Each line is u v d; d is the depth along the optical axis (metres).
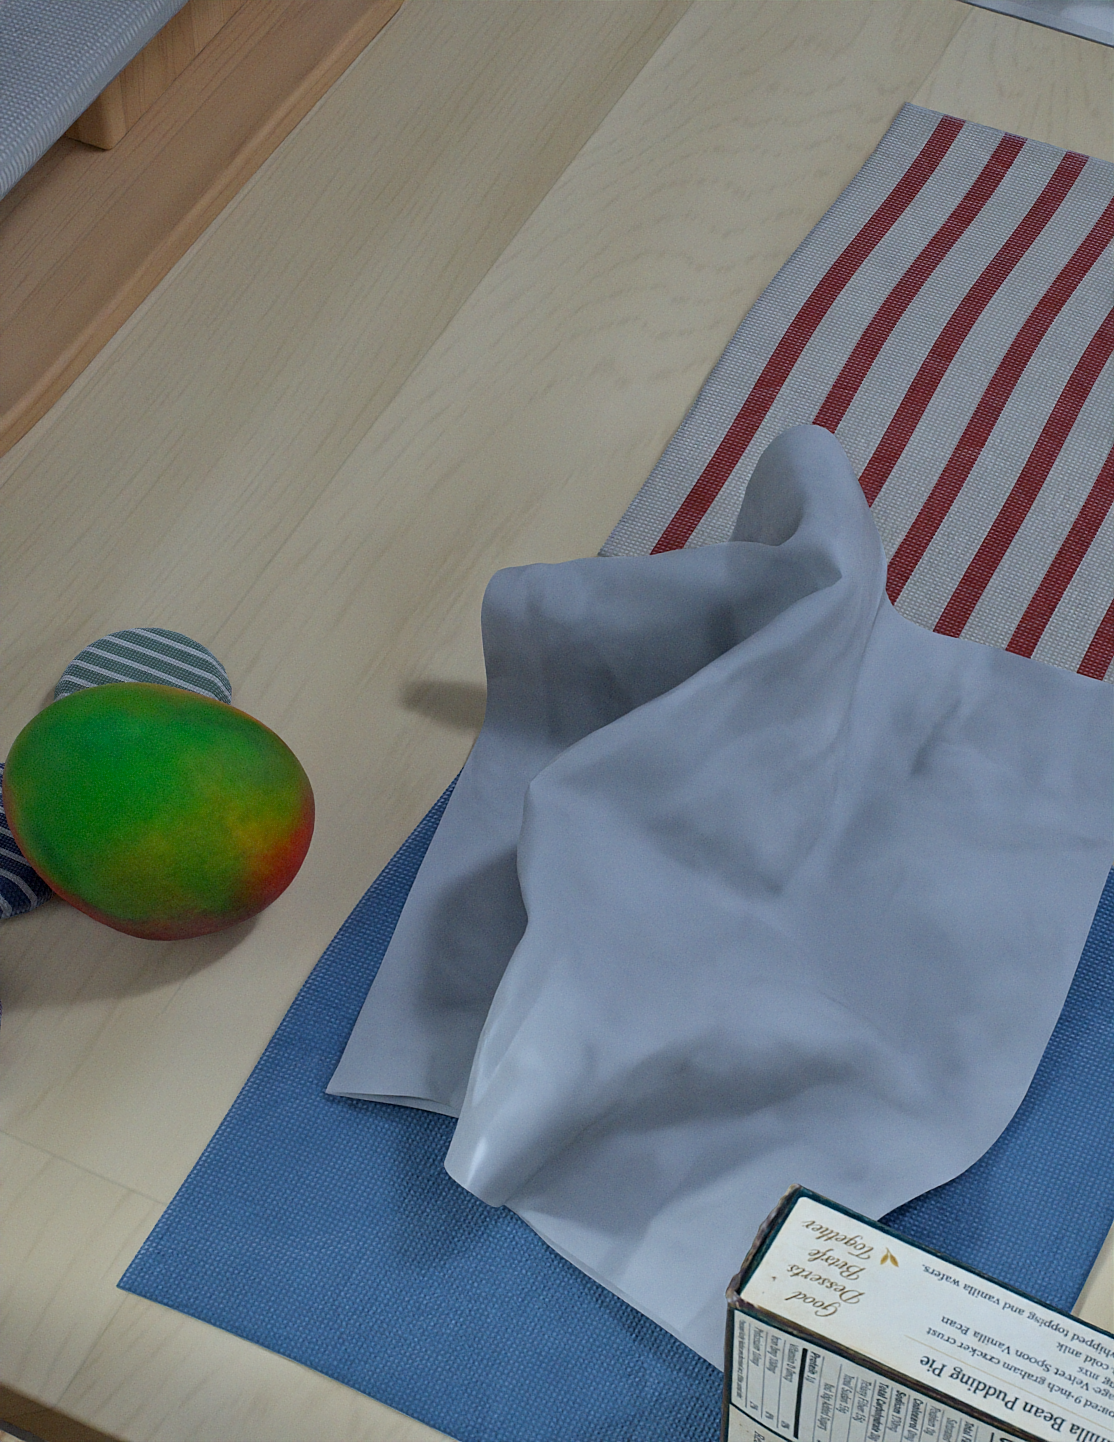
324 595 0.957
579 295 1.041
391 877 0.890
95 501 0.980
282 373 1.016
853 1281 0.712
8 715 0.926
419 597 0.957
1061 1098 0.847
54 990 0.865
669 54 1.120
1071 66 1.121
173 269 1.047
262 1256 0.813
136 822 0.816
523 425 1.003
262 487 0.985
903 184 1.076
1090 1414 0.690
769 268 1.051
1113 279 1.049
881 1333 0.704
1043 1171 0.833
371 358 1.021
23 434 0.994
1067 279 1.049
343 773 0.915
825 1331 0.704
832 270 1.049
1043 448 0.999
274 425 1.002
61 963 0.871
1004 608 0.957
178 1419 0.785
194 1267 0.810
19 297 1.017
